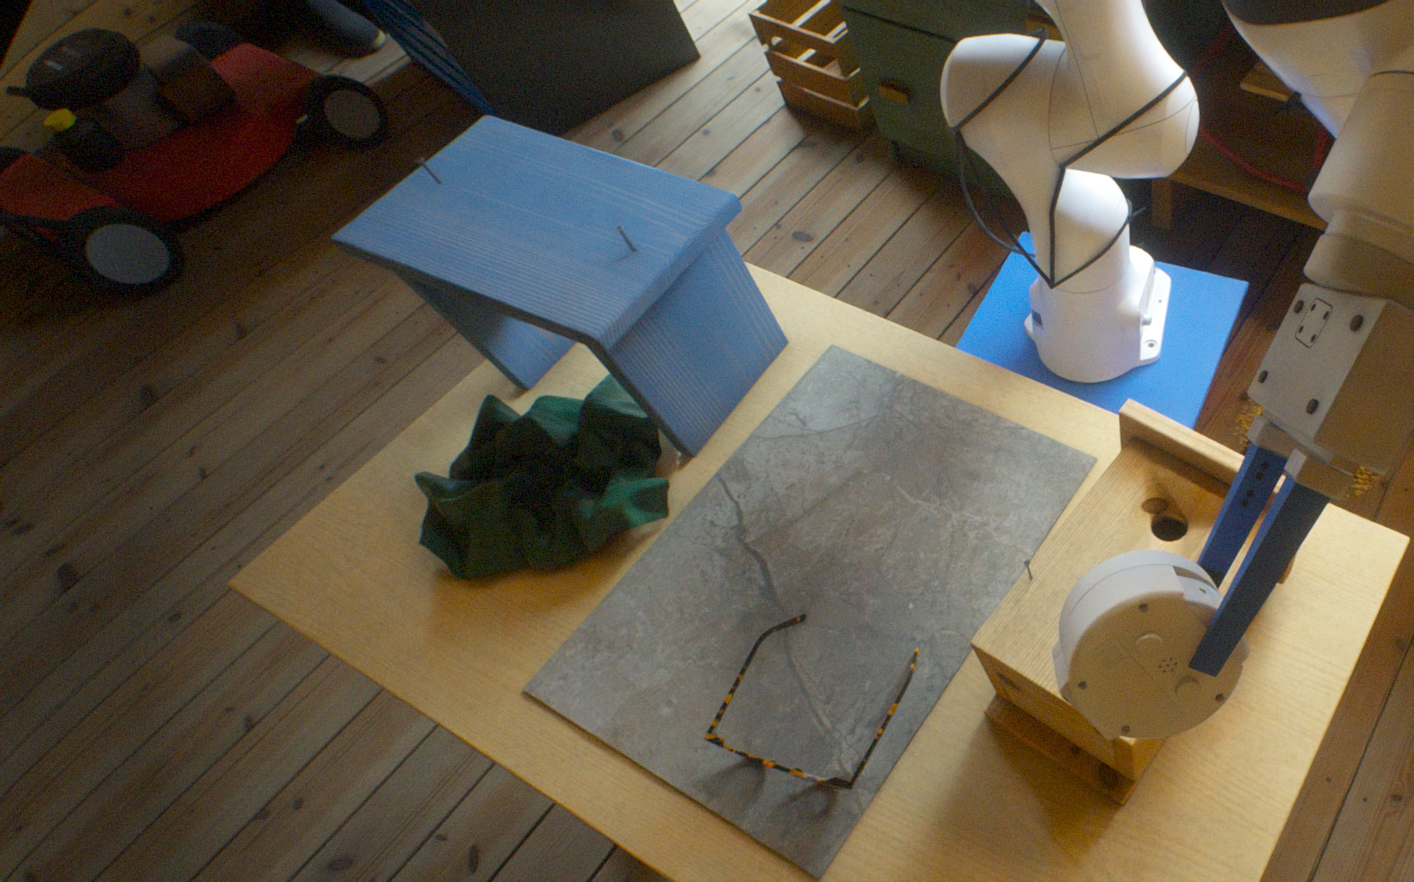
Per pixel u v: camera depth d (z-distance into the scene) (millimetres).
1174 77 746
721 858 698
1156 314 1106
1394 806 1343
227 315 1928
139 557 1626
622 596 813
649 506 833
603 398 860
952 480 865
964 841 700
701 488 873
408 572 835
